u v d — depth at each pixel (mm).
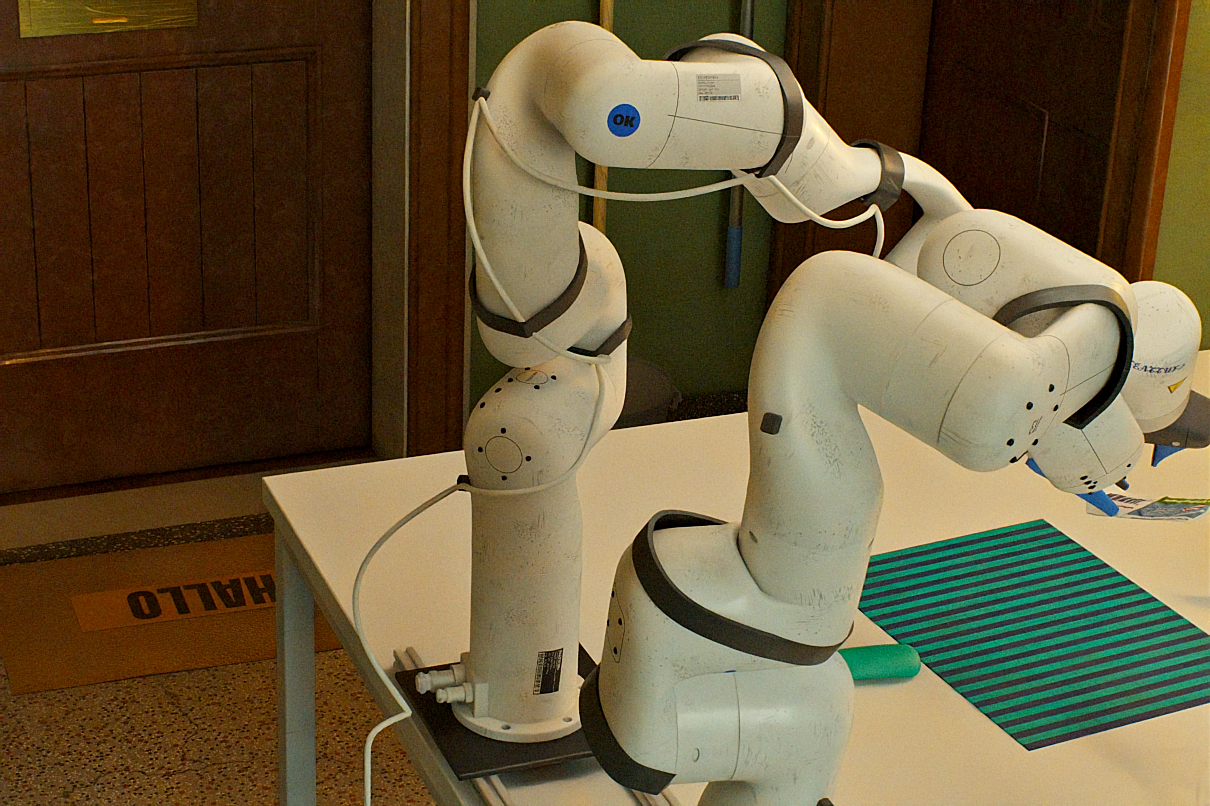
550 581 2064
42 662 3866
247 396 4507
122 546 4251
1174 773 2153
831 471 1480
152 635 3957
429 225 4270
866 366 1464
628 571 1552
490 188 1937
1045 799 2107
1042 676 2294
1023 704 2246
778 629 1543
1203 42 3334
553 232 1946
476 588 2089
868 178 2007
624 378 2109
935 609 2404
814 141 1980
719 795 1684
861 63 4327
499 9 4170
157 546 4257
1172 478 2701
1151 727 2221
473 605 2102
